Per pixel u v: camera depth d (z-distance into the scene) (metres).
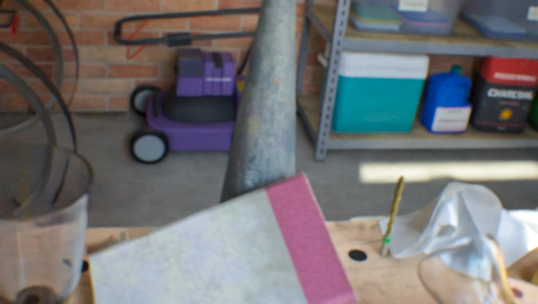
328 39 2.295
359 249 0.556
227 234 0.426
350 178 2.388
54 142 1.700
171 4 2.495
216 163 2.385
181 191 2.189
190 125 2.349
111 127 2.554
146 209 2.070
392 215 0.529
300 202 0.428
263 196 0.438
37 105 1.634
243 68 2.609
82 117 2.607
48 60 2.507
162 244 0.433
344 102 2.428
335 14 2.201
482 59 2.916
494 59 2.494
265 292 0.392
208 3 2.525
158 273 0.419
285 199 0.432
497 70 2.508
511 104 2.589
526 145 2.655
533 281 0.515
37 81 2.542
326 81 2.319
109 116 2.640
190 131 2.324
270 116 0.441
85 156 2.328
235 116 2.427
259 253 0.411
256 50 0.429
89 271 0.491
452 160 2.605
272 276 0.398
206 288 0.404
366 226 0.589
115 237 0.534
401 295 0.505
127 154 2.375
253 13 2.584
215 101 2.384
